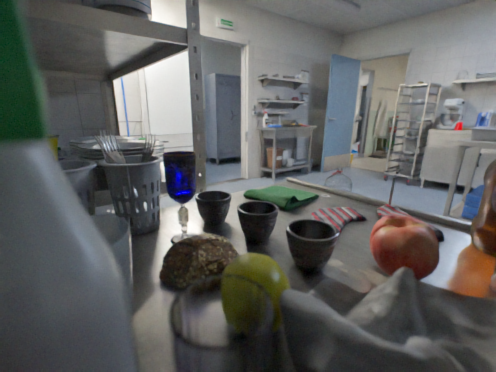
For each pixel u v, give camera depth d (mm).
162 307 300
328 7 3811
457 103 3571
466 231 500
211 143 5613
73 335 94
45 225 97
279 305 236
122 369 114
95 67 1134
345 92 4847
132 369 124
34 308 87
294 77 4309
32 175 101
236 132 5691
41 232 96
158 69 3073
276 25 4107
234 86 5394
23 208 95
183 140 3476
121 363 113
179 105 3346
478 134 2162
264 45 4052
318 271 370
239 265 263
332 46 5046
